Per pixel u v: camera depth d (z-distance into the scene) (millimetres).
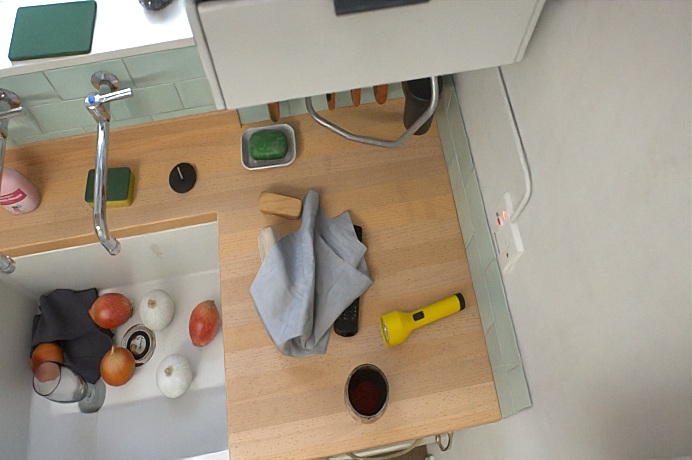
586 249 574
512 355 832
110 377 1142
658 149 437
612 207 514
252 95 591
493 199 850
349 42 547
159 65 949
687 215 411
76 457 1146
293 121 1142
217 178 1095
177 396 1150
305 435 915
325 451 905
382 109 1150
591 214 555
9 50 871
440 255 1029
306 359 961
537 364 746
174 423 1170
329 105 1034
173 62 949
